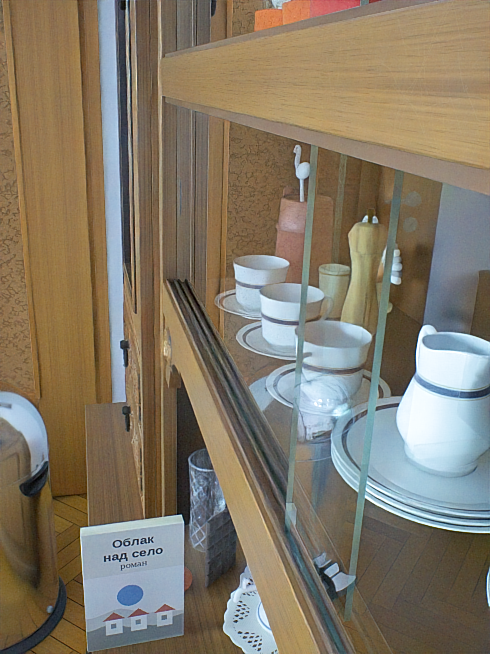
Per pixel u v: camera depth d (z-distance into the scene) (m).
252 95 0.420
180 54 0.703
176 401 1.038
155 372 1.047
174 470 1.082
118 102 1.228
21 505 1.538
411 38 0.218
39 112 1.811
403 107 0.226
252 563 0.499
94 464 1.311
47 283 1.980
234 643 0.906
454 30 0.194
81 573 1.916
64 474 2.219
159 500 1.133
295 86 0.337
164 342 0.969
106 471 1.289
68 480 2.231
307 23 0.331
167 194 0.921
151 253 0.978
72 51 1.778
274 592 0.426
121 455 1.346
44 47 1.759
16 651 1.632
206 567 0.990
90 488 1.234
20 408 1.547
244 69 0.436
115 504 1.190
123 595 0.865
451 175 0.209
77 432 2.176
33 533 1.594
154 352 1.035
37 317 2.009
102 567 0.840
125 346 1.252
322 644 0.351
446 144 0.201
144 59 0.883
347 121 0.274
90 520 1.145
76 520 2.143
